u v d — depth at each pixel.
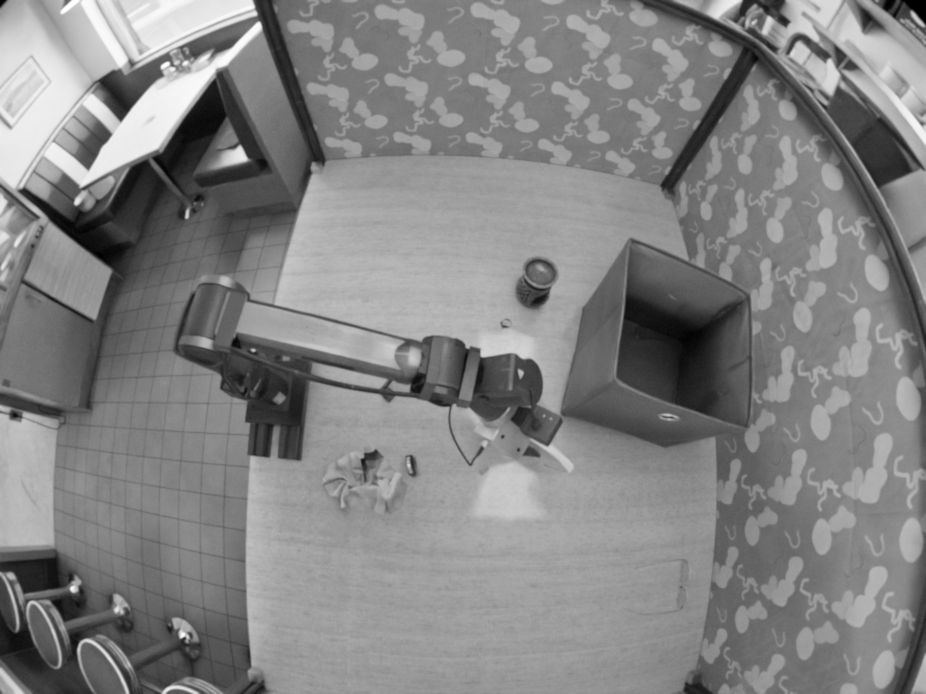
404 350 0.415
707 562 0.715
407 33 0.514
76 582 1.403
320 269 0.839
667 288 0.637
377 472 0.740
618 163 0.863
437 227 0.861
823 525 0.405
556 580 0.714
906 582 0.197
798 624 0.401
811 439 0.461
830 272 0.387
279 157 1.481
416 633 0.691
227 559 1.511
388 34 0.513
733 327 0.583
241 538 1.533
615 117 0.701
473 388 0.440
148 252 1.839
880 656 0.193
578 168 0.912
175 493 1.563
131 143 1.143
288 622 0.689
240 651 1.422
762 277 0.578
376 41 0.530
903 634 0.166
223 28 1.142
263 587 0.702
